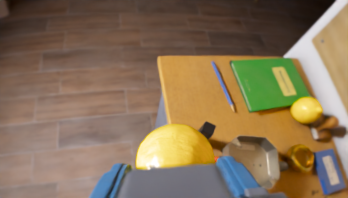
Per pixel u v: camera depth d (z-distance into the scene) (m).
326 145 0.490
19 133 1.123
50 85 1.274
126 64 1.453
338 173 0.450
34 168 1.076
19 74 1.252
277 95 0.494
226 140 0.434
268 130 0.467
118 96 1.348
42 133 1.155
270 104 0.478
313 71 0.548
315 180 0.445
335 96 0.489
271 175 0.358
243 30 1.866
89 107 1.278
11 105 1.169
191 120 0.434
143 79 1.437
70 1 1.575
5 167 1.037
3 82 1.207
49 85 1.272
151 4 1.741
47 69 1.309
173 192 0.051
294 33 2.047
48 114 1.204
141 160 0.135
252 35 1.868
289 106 0.508
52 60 1.342
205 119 0.442
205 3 1.902
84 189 1.099
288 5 2.249
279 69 0.530
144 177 0.059
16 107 1.172
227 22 1.860
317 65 0.531
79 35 1.464
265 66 0.523
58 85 1.286
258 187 0.095
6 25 1.366
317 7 2.433
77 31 1.474
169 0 1.810
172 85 0.456
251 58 0.542
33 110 1.191
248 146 0.410
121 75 1.411
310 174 0.448
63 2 1.557
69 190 1.079
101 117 1.271
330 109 0.509
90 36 1.480
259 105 0.470
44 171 1.083
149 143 0.140
